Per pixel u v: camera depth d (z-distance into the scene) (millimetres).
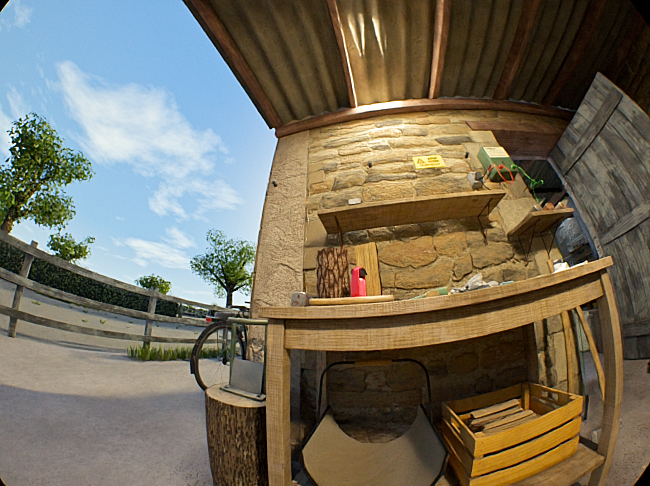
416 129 1223
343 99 1495
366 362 524
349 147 1342
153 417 672
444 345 675
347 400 704
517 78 848
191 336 5427
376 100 1494
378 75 1227
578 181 733
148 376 1262
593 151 498
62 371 533
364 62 1104
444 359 661
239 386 599
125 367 1238
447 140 1102
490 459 193
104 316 4362
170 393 1085
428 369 661
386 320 372
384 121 1373
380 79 1254
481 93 1151
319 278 667
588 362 506
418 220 905
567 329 355
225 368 2304
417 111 1318
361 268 546
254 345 916
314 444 390
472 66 939
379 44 948
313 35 907
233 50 875
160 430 581
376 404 660
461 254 816
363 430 623
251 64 1079
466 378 590
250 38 896
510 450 181
